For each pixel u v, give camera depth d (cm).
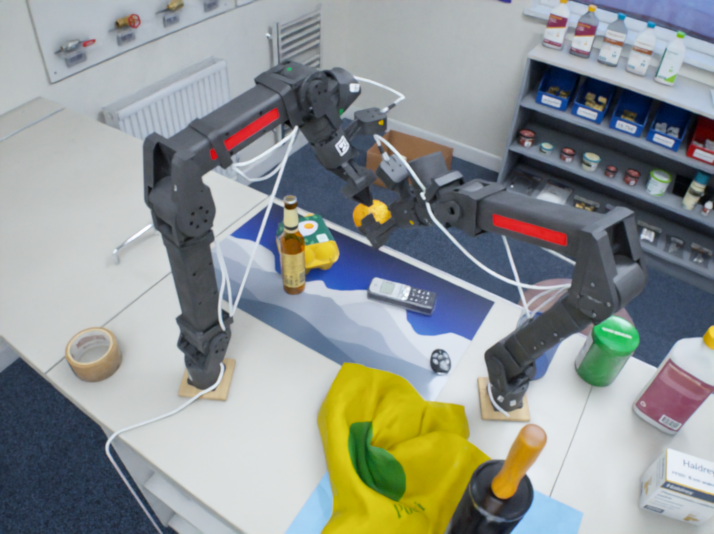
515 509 45.2
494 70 286.1
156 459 83.4
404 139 312.2
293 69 75.7
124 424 87.5
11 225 123.3
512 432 89.9
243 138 70.8
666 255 254.5
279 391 94.2
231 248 120.4
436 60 301.7
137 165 143.4
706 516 74.8
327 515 78.4
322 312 107.9
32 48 163.7
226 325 86.5
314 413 91.3
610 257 61.1
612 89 248.0
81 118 161.9
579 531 77.3
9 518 160.0
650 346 226.8
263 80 74.1
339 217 282.3
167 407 90.5
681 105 209.8
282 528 76.6
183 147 64.9
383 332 104.8
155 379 94.5
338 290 112.5
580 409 93.6
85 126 158.3
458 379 97.6
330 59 320.6
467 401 94.2
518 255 266.9
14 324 101.4
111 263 115.4
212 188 136.8
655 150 228.0
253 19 249.4
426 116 327.7
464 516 48.5
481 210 76.1
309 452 85.9
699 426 91.0
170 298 108.8
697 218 233.9
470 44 284.8
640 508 79.9
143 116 203.3
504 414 91.4
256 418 90.0
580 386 97.2
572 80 256.9
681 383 82.3
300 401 92.9
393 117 341.6
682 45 209.4
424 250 266.4
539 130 283.1
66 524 161.0
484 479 47.2
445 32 288.5
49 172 140.0
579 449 87.7
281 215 129.7
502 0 260.1
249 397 92.9
